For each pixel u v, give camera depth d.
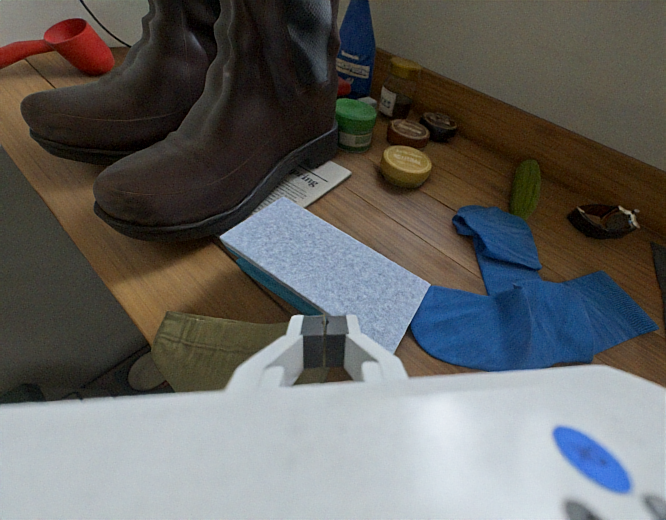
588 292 0.250
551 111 0.355
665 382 0.204
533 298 0.227
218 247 0.209
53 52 0.367
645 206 0.341
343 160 0.325
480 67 0.377
